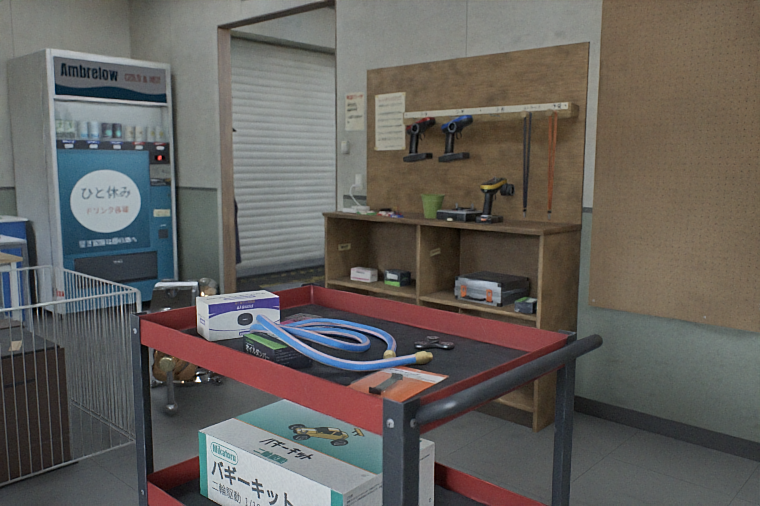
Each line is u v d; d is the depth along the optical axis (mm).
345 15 3687
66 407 2381
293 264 6748
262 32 5887
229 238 4748
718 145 2431
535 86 2920
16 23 4723
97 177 4519
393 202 3556
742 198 2394
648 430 2732
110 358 3710
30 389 2283
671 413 2663
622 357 2781
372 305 1399
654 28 2546
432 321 1291
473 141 3169
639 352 2729
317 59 6782
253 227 6377
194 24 4705
